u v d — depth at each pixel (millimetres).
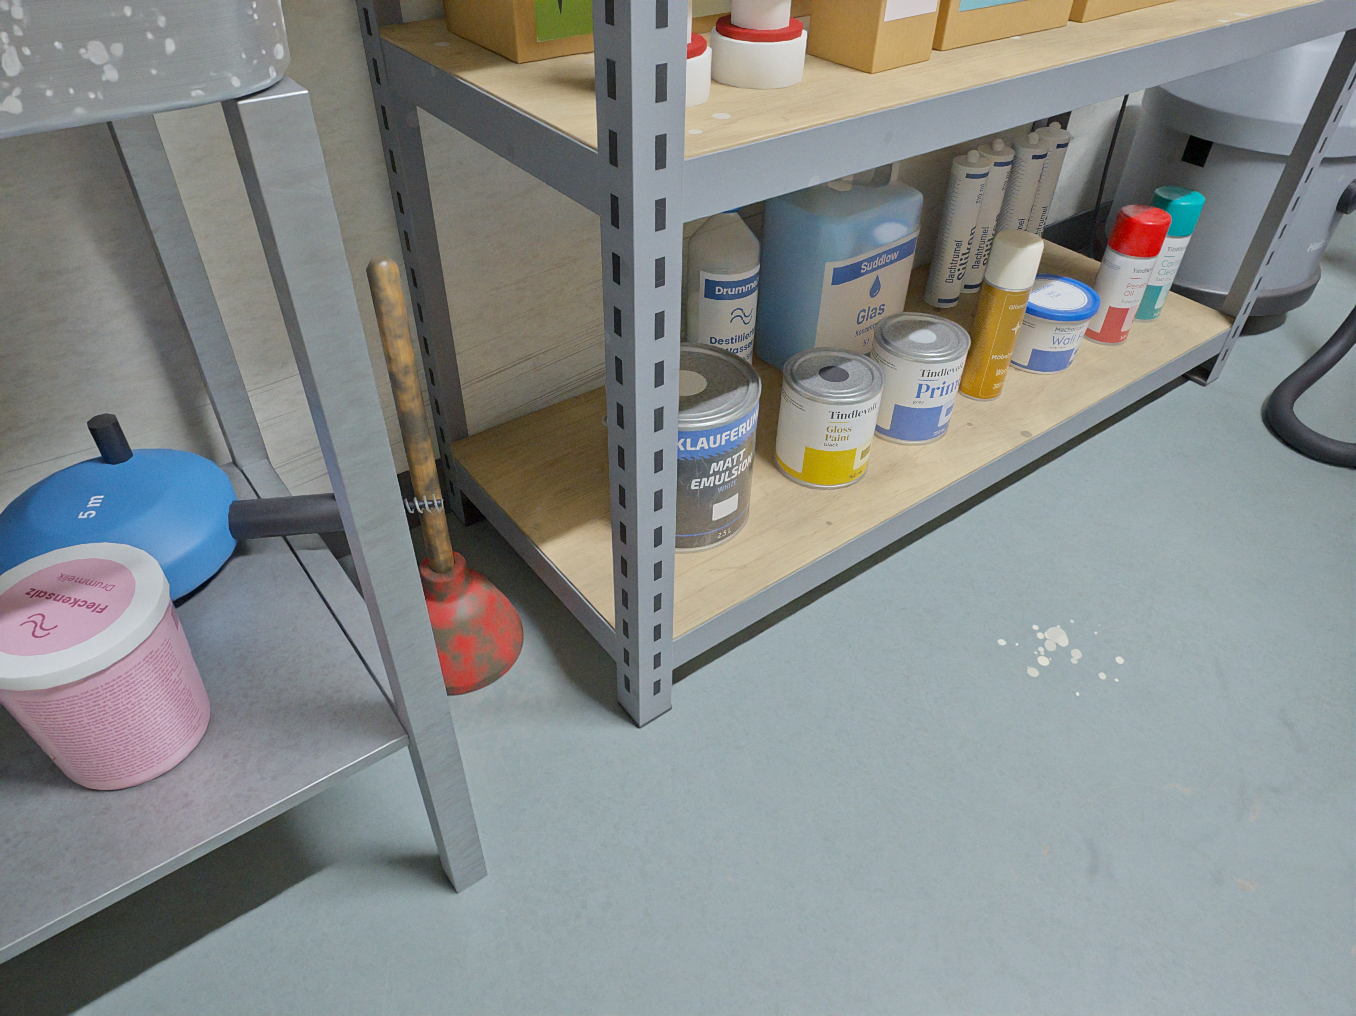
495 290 991
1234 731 893
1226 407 1332
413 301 928
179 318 767
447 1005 684
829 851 786
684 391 866
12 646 516
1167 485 1188
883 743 872
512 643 925
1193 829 811
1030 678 937
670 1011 685
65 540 663
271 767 603
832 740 874
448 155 878
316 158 377
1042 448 1122
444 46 728
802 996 695
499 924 732
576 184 591
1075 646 972
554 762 848
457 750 646
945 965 715
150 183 679
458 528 1092
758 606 897
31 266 717
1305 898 764
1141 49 792
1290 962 724
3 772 596
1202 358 1305
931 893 760
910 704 908
